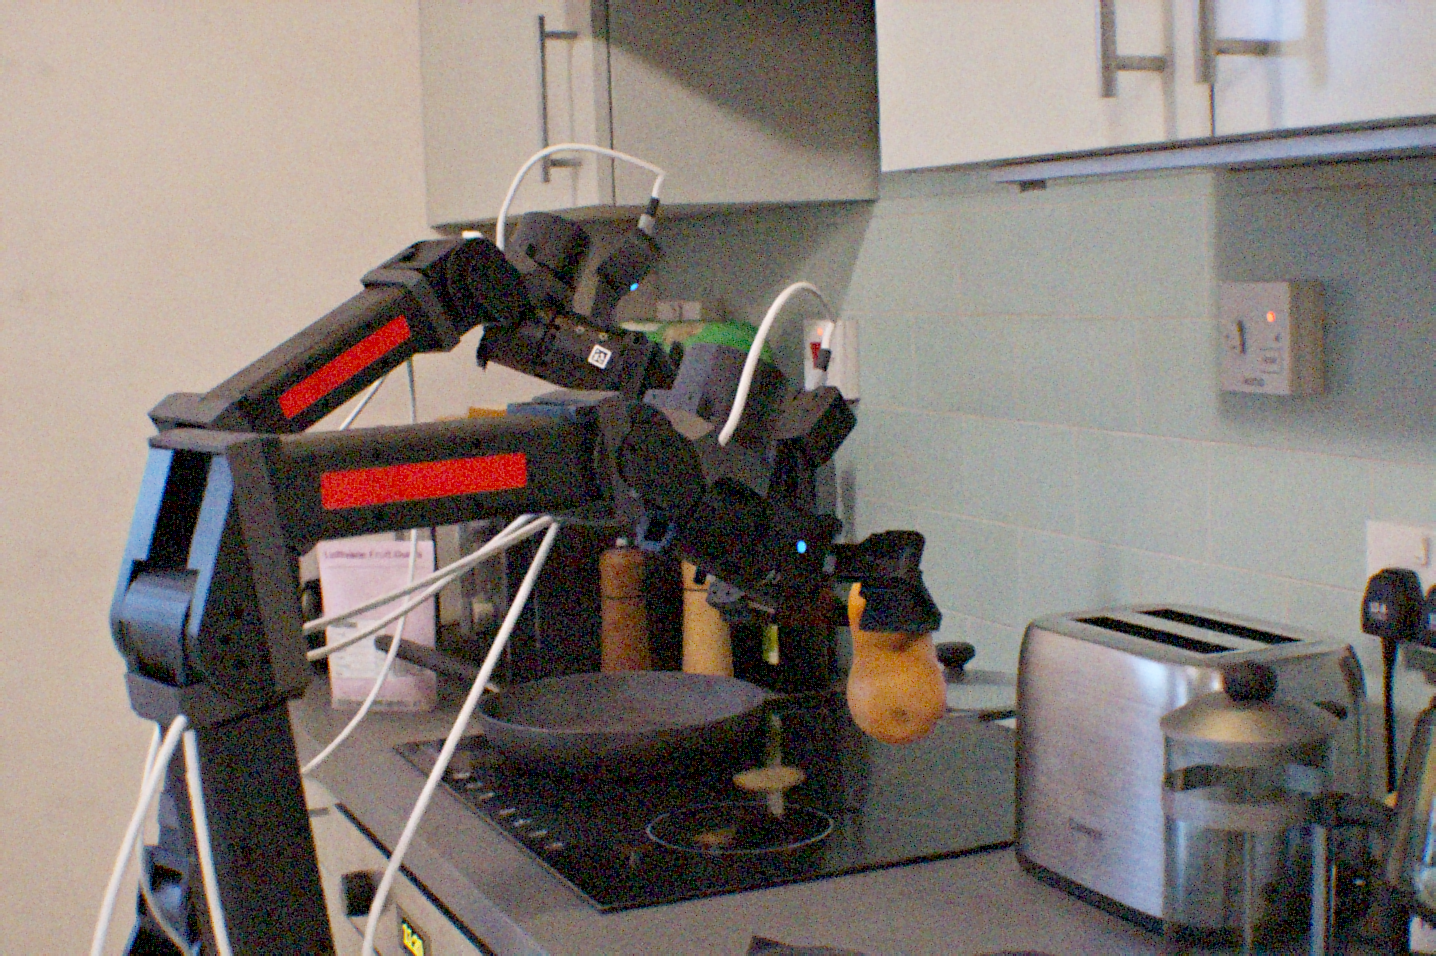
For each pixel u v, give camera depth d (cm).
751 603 126.1
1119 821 140.4
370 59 261.8
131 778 257.3
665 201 209.5
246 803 95.3
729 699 203.0
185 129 253.7
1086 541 186.5
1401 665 148.5
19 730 251.5
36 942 254.1
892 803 173.5
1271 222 158.8
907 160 147.4
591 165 207.6
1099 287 181.6
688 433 111.8
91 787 255.4
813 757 190.8
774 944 138.0
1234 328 157.7
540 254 155.9
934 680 120.5
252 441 92.8
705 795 178.6
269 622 93.7
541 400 112.2
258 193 257.8
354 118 261.7
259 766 95.7
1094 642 143.7
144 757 257.7
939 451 210.4
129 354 253.3
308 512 96.9
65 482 251.5
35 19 245.6
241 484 92.4
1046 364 190.6
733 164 212.0
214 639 92.0
